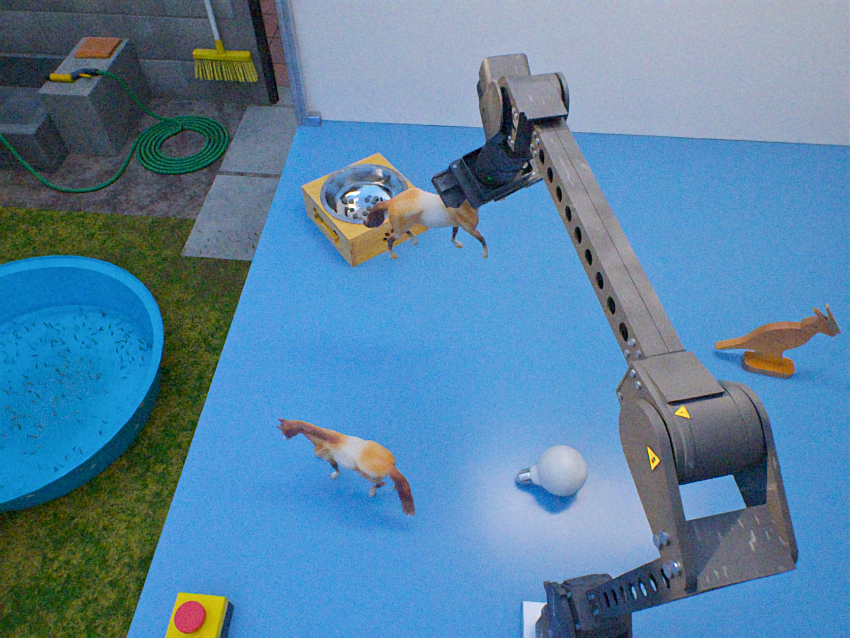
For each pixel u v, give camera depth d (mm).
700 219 1383
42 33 2740
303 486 1012
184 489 1010
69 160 2674
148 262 2308
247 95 2889
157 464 1821
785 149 1531
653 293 500
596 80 1459
